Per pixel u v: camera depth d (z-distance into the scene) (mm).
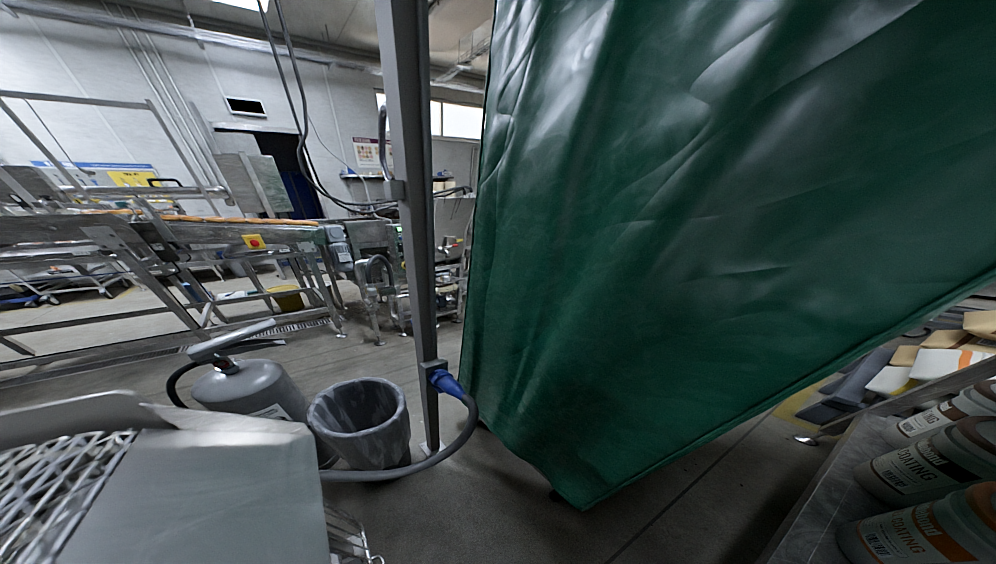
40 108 2382
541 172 363
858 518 568
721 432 377
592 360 417
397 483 896
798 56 178
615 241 321
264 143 4721
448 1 2252
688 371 321
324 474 379
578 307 403
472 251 561
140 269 1165
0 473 140
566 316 432
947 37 145
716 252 255
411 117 285
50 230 974
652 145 260
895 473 579
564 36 280
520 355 585
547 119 328
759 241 231
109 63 2392
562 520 778
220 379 584
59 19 2165
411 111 281
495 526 769
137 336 2034
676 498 826
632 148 277
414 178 327
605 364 406
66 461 155
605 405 450
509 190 416
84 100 1217
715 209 241
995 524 362
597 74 273
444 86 3457
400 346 1772
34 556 125
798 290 225
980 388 608
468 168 4525
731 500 816
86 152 2649
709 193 238
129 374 1553
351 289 3042
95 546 122
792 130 194
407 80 263
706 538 727
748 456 952
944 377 719
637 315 335
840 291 207
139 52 2423
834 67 172
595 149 306
